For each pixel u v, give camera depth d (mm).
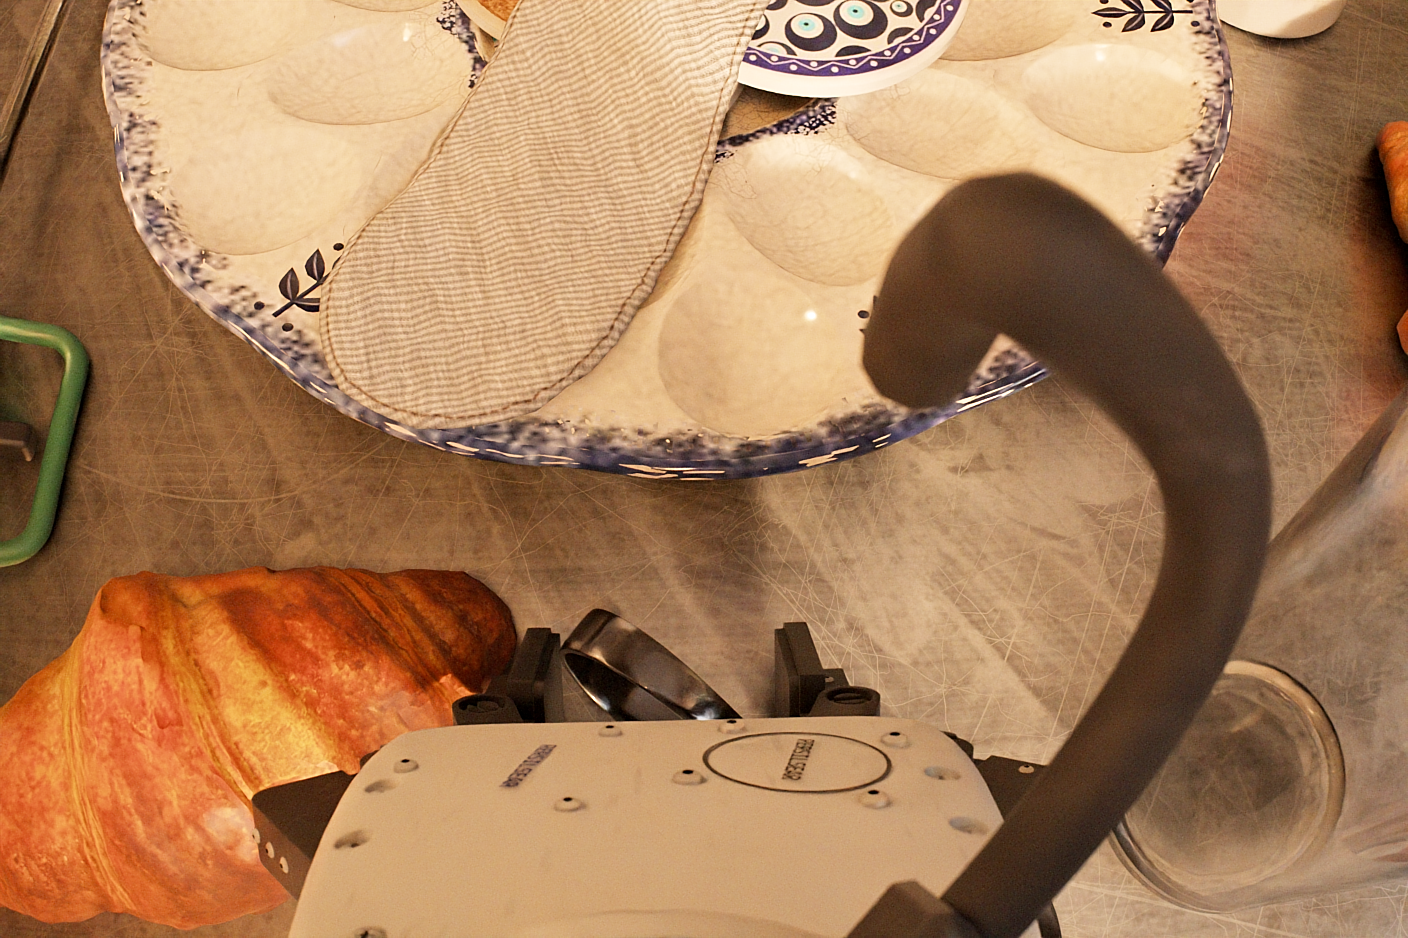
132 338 329
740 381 301
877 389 77
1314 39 411
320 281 296
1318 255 363
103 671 234
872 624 301
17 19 389
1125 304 54
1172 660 85
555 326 291
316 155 327
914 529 313
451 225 310
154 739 229
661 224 322
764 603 302
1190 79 341
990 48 368
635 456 272
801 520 313
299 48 343
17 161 358
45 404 318
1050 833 92
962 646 299
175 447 314
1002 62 354
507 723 221
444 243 306
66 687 241
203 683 240
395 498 310
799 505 315
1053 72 354
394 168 328
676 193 327
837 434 278
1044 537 314
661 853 147
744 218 331
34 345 326
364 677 252
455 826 157
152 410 319
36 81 354
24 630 286
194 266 292
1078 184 324
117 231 347
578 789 168
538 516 310
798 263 322
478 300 296
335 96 346
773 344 306
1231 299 353
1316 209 372
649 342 296
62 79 375
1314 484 324
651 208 324
